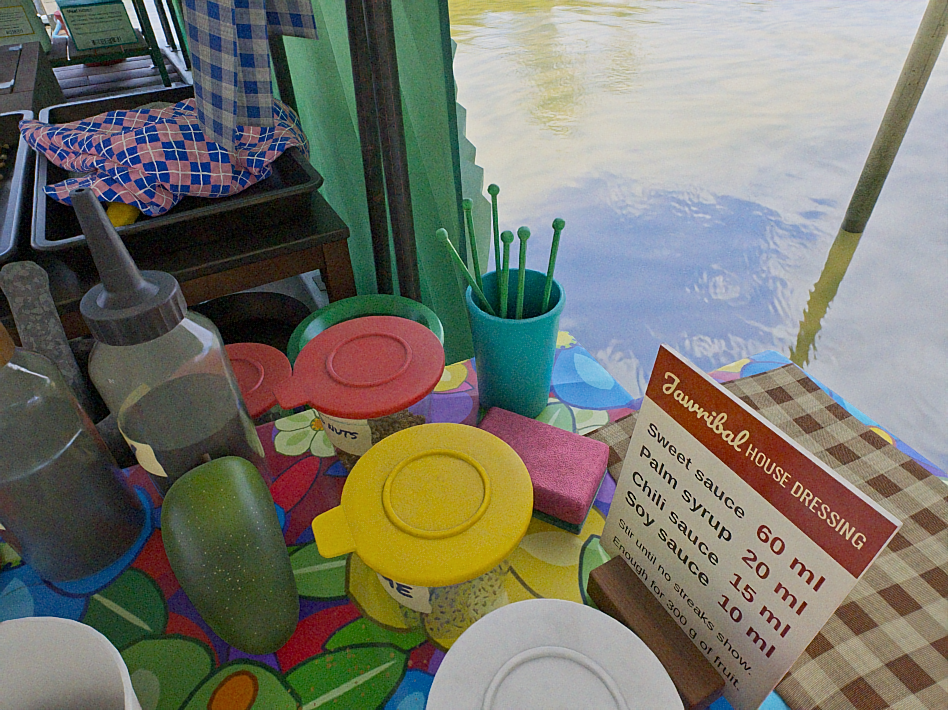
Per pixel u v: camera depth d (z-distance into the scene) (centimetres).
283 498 38.4
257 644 28.4
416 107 67.6
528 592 32.9
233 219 63.2
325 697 29.0
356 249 127.8
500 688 21.4
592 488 35.0
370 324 38.8
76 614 32.7
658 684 21.4
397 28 63.7
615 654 22.2
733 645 25.9
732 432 23.0
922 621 30.9
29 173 81.2
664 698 21.0
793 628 22.7
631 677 21.6
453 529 26.4
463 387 46.0
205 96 48.0
